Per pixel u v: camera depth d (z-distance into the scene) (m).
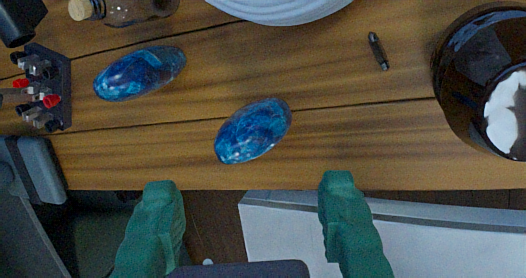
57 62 0.380
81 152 0.449
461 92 0.181
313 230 0.454
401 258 0.425
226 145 0.252
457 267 0.403
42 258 0.838
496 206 0.854
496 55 0.165
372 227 0.148
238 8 0.240
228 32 0.309
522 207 0.830
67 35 0.375
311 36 0.285
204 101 0.349
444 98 0.199
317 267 0.479
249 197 0.492
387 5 0.256
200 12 0.310
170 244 0.149
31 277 0.918
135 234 0.151
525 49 0.155
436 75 0.230
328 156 0.327
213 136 0.364
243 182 0.377
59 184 0.464
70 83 0.402
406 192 0.925
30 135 0.476
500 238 0.369
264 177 0.364
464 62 0.182
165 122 0.380
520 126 0.164
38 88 0.404
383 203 0.446
